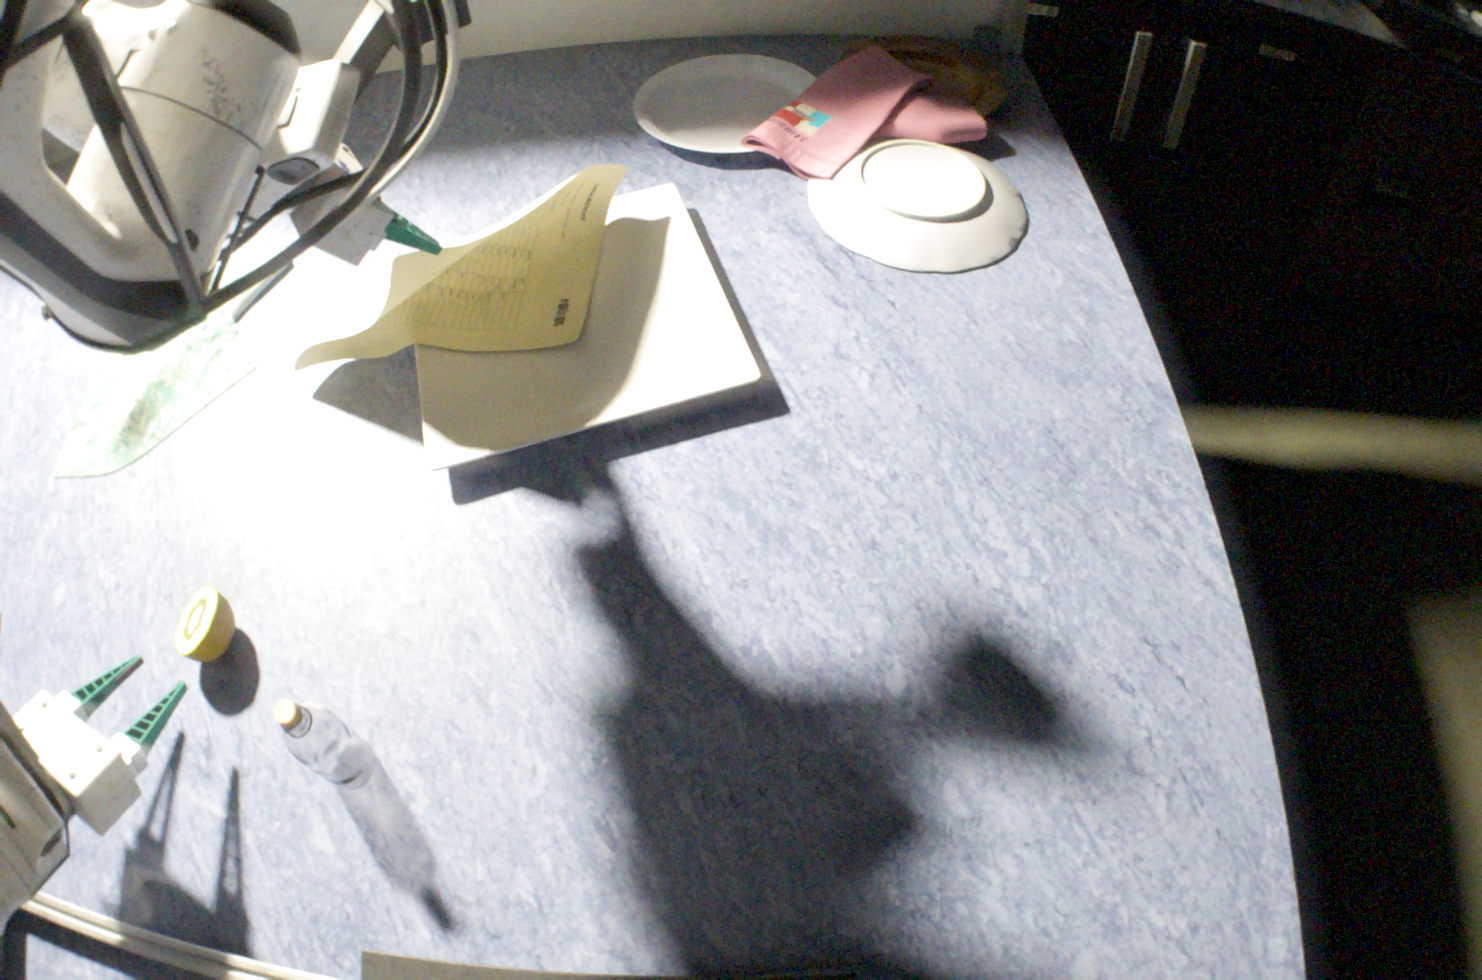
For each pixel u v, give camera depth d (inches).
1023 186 33.67
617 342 28.57
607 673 22.67
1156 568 24.08
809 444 26.60
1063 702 21.97
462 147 35.78
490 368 28.08
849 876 19.68
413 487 25.91
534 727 21.82
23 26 5.80
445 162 35.20
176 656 22.56
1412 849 45.37
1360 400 67.84
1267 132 47.24
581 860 19.91
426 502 25.60
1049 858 19.68
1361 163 56.40
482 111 37.41
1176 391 68.04
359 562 24.46
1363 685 52.92
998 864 19.68
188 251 11.75
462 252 24.77
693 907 19.30
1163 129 47.40
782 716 22.00
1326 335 72.28
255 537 24.92
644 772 21.19
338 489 25.90
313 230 12.32
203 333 29.48
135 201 9.50
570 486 25.87
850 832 20.30
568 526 25.12
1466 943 40.24
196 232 12.90
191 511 25.47
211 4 11.52
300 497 25.74
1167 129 46.84
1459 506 61.23
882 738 21.62
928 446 26.52
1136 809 20.22
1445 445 65.03
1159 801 20.28
